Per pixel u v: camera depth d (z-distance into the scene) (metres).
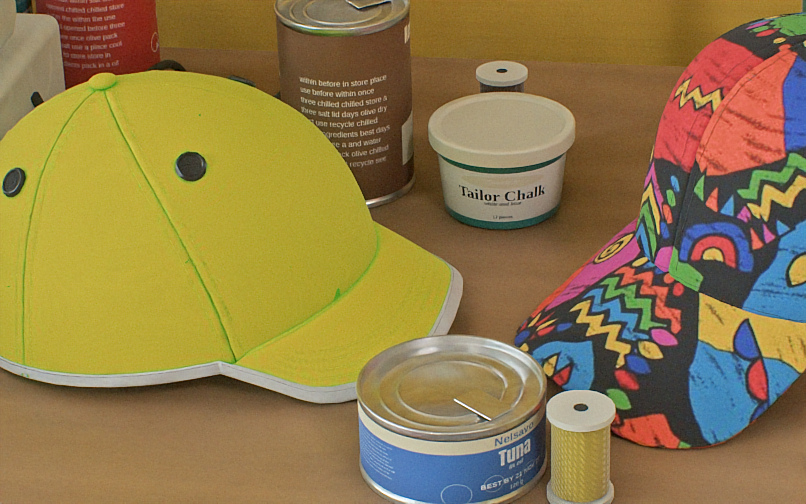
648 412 1.046
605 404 0.989
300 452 1.045
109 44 1.375
